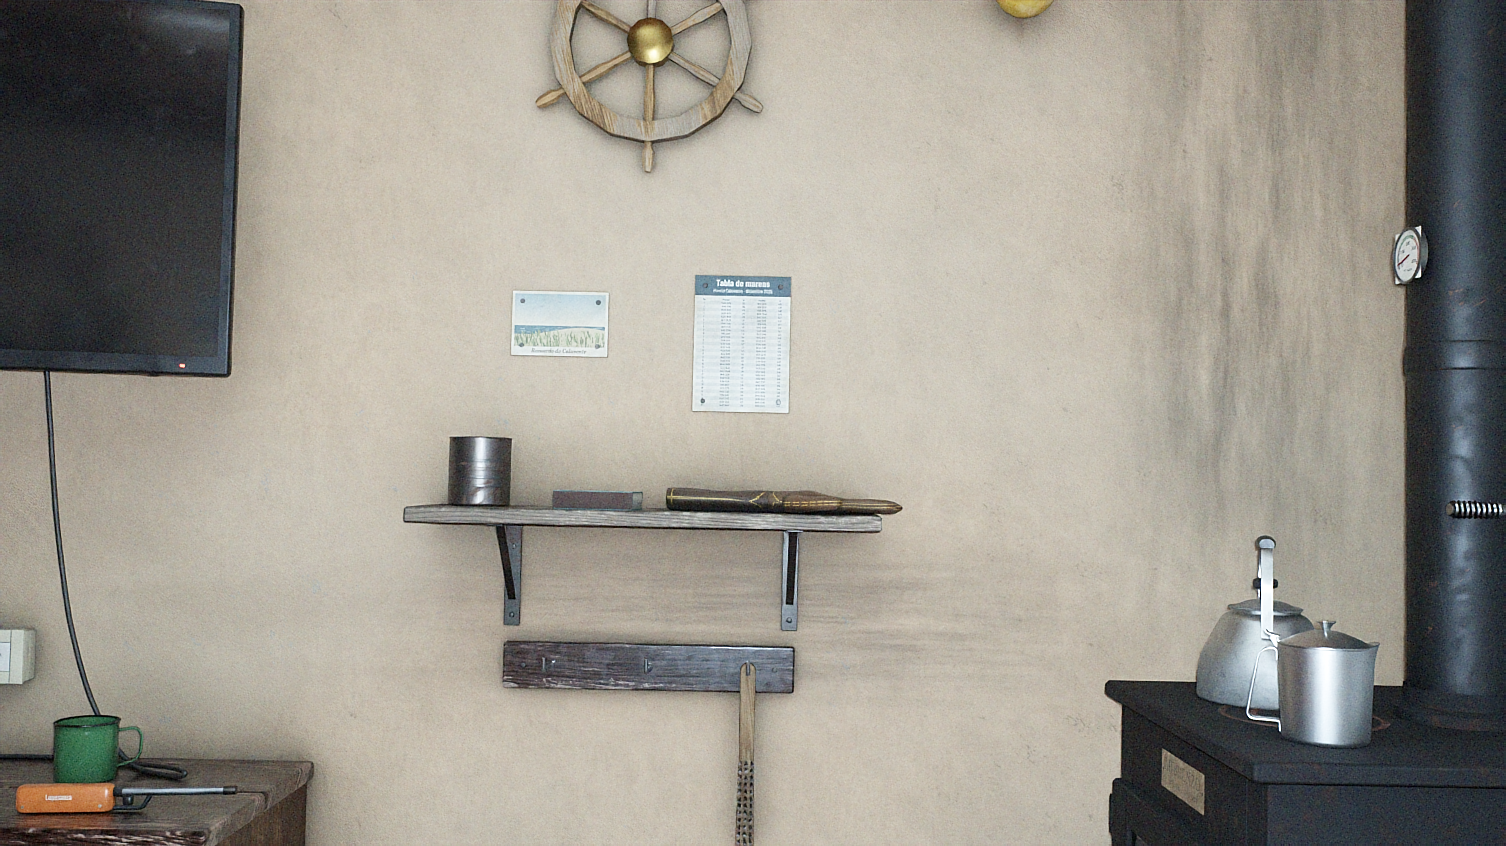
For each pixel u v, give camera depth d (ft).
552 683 6.481
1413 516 5.079
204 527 6.560
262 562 6.555
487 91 6.655
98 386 6.585
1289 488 6.599
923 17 6.683
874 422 6.600
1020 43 6.680
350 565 6.557
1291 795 4.227
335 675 6.535
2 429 6.573
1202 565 6.581
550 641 6.522
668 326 6.613
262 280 6.610
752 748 6.424
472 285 6.615
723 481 6.584
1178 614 6.571
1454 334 4.957
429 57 6.660
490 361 6.601
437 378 6.596
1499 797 4.231
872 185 6.647
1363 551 6.589
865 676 6.550
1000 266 6.635
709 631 6.554
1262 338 6.628
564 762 6.524
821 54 6.672
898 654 6.555
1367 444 6.610
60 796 5.389
